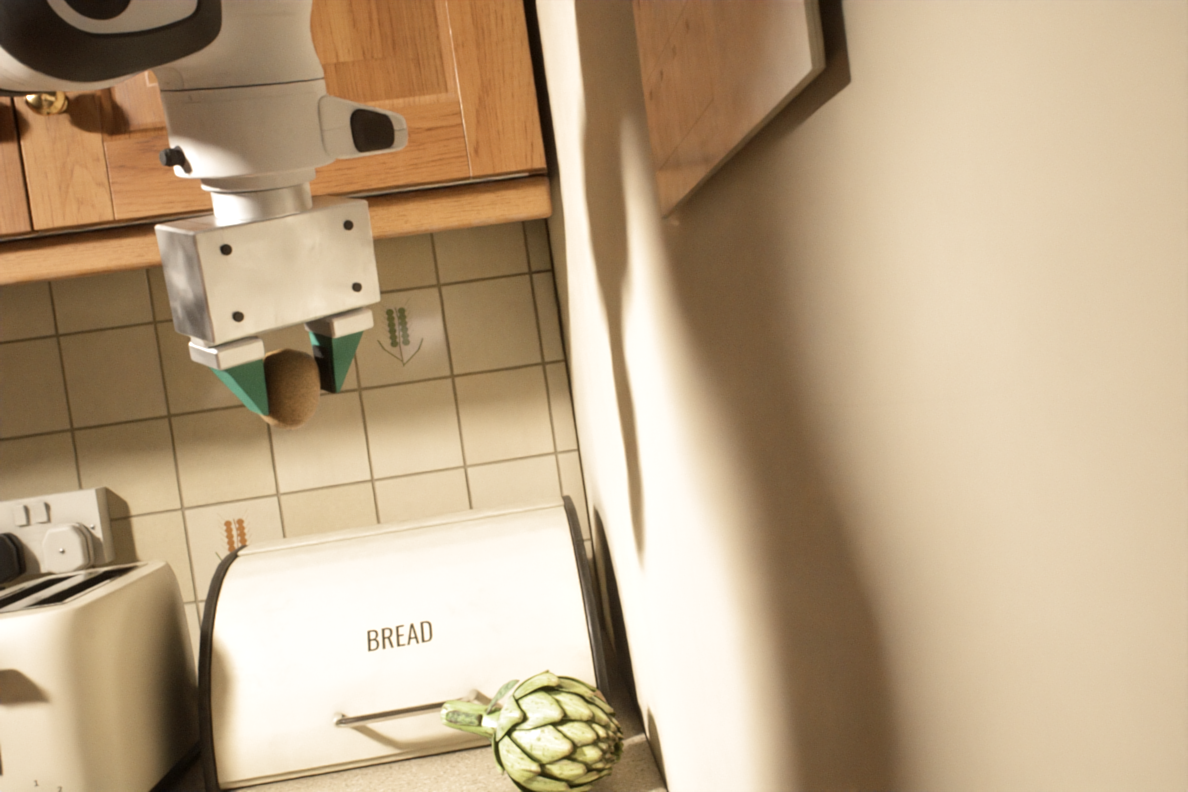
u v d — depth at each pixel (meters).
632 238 0.575
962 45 0.169
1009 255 0.163
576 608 0.995
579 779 0.801
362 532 1.131
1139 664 0.144
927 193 0.189
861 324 0.233
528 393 1.308
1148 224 0.128
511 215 1.014
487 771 0.907
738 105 0.281
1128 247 0.133
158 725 0.964
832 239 0.244
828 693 0.306
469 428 1.303
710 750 0.561
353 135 0.619
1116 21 0.129
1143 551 0.139
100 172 0.961
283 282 0.616
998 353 0.171
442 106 0.986
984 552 0.187
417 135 0.984
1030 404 0.163
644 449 0.657
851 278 0.235
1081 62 0.137
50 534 1.205
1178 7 0.117
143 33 0.509
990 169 0.165
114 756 0.886
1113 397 0.141
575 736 0.795
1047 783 0.176
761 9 0.248
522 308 1.307
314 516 1.288
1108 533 0.147
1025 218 0.157
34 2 0.482
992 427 0.177
